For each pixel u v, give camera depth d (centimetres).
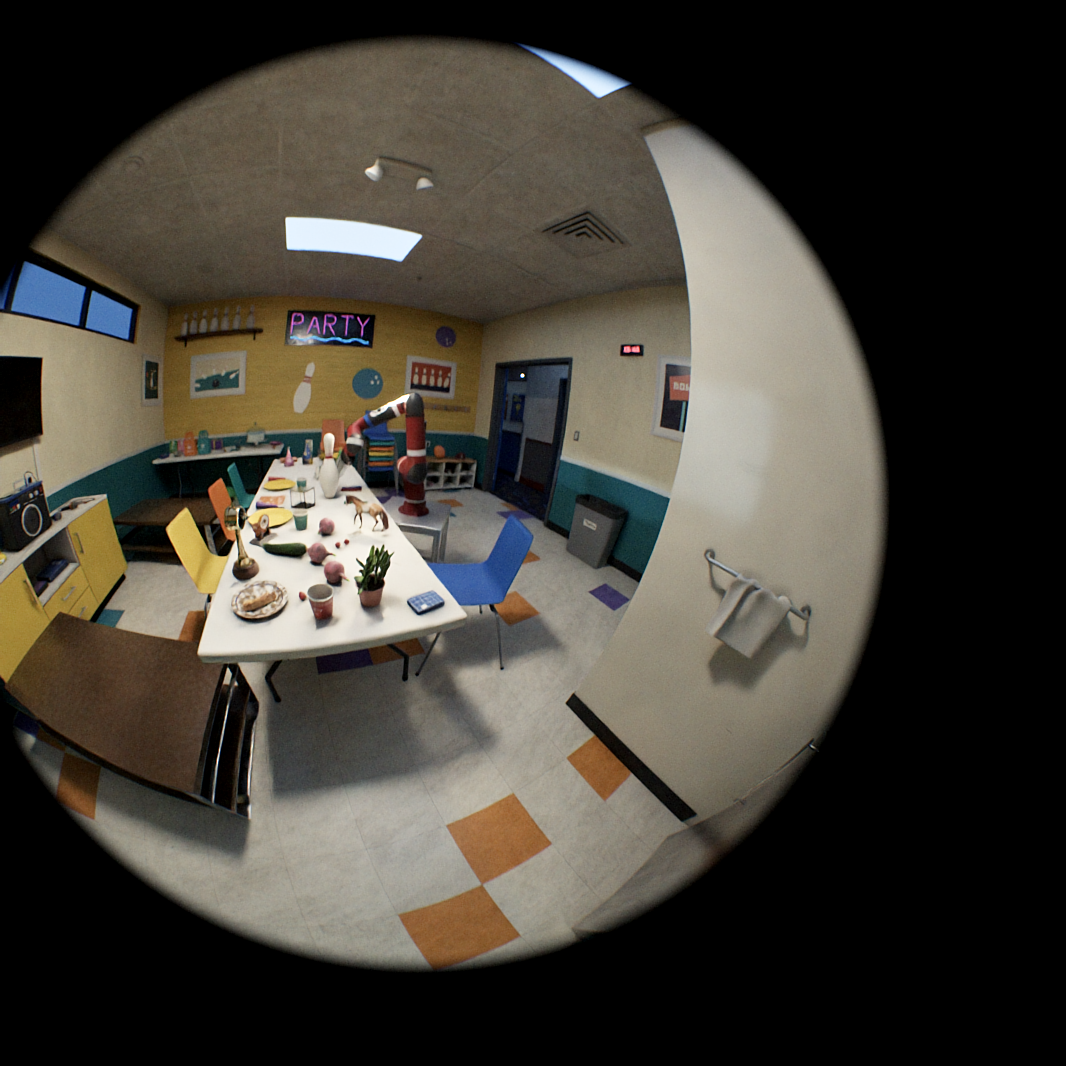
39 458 65.1
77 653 42.8
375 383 382.7
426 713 107.5
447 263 216.3
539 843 42.1
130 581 145.0
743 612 37.7
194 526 120.9
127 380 173.0
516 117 33.9
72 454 104.1
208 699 58.4
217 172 50.9
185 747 39.6
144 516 167.2
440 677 129.2
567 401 282.9
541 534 312.3
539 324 298.9
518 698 114.8
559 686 119.2
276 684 110.4
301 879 25.4
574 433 281.1
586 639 151.9
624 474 227.4
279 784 62.2
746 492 43.2
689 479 62.3
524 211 114.2
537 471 500.1
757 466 38.9
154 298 175.9
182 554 100.8
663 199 48.3
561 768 73.7
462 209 125.2
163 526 210.3
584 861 28.1
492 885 27.9
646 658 73.2
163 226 74.7
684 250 37.9
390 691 118.6
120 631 65.6
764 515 37.3
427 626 71.9
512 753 85.3
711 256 30.0
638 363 191.2
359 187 101.2
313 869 30.9
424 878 33.0
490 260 198.2
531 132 41.8
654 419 187.6
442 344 396.9
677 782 38.4
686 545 63.8
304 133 44.2
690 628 58.6
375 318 346.3
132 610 120.2
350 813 57.3
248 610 66.6
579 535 255.5
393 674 129.2
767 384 30.6
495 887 26.9
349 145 60.4
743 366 36.7
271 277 225.5
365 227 152.8
